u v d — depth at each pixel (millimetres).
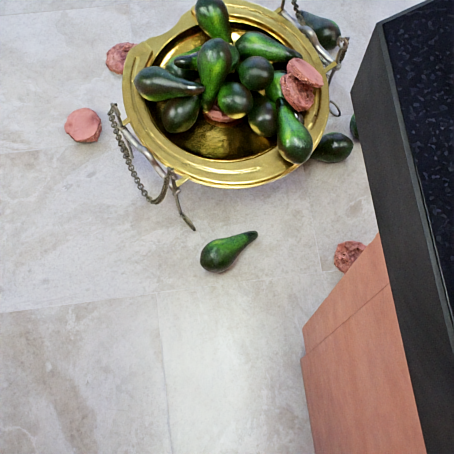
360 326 616
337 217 1182
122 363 1097
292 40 1113
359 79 280
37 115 1240
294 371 1095
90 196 1190
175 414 1072
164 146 1049
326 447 924
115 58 1266
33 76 1266
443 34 244
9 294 1132
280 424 1069
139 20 1309
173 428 1065
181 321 1120
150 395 1081
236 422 1069
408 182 231
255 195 1194
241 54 1103
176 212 1182
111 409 1074
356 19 1314
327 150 1170
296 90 1037
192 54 1055
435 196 224
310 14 1280
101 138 1227
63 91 1257
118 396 1080
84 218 1177
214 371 1094
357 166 1214
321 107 1074
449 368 214
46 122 1236
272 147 1059
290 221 1179
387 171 255
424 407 245
